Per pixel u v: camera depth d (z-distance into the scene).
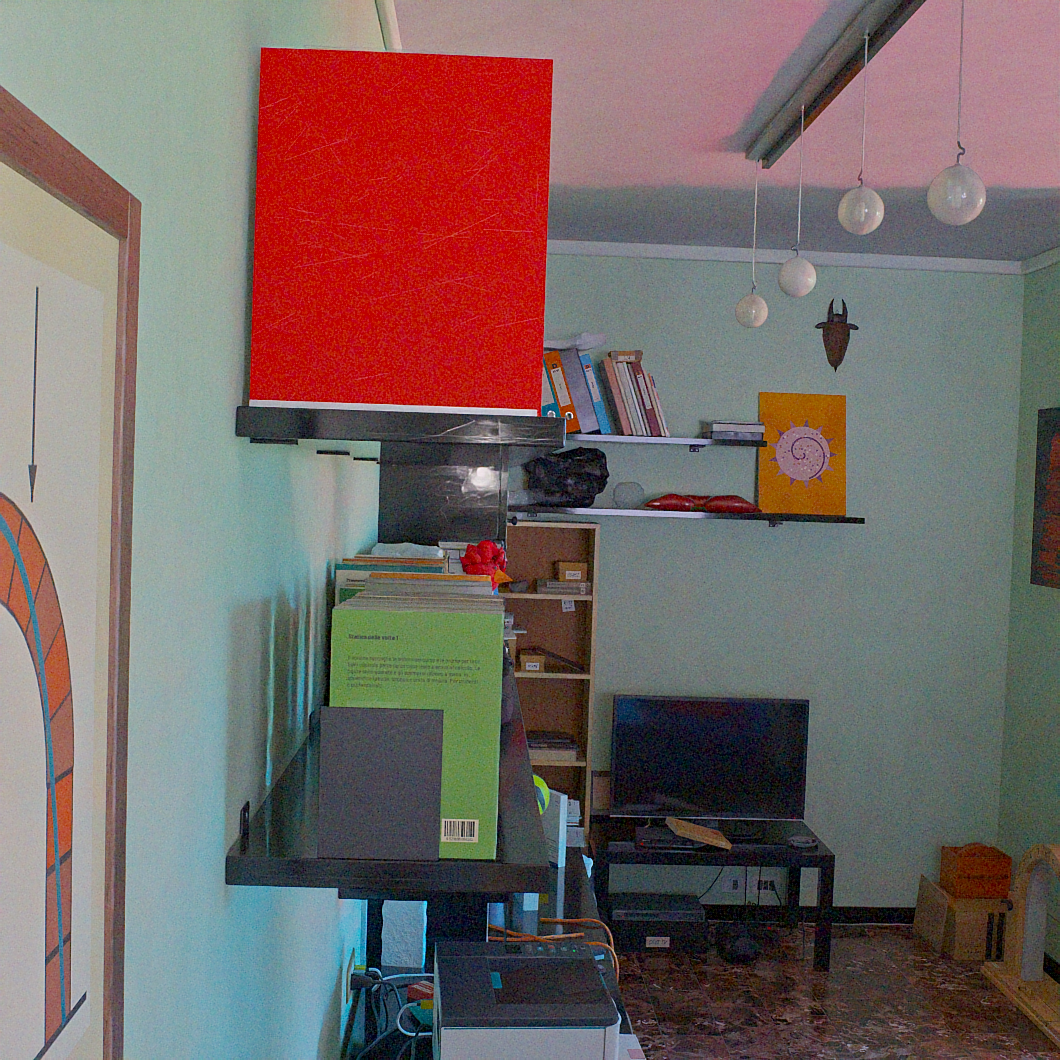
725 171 4.173
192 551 1.118
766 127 3.633
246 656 1.402
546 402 5.222
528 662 5.267
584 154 4.023
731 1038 4.385
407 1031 2.715
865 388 5.533
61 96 0.730
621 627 5.540
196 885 1.174
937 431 5.551
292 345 1.305
